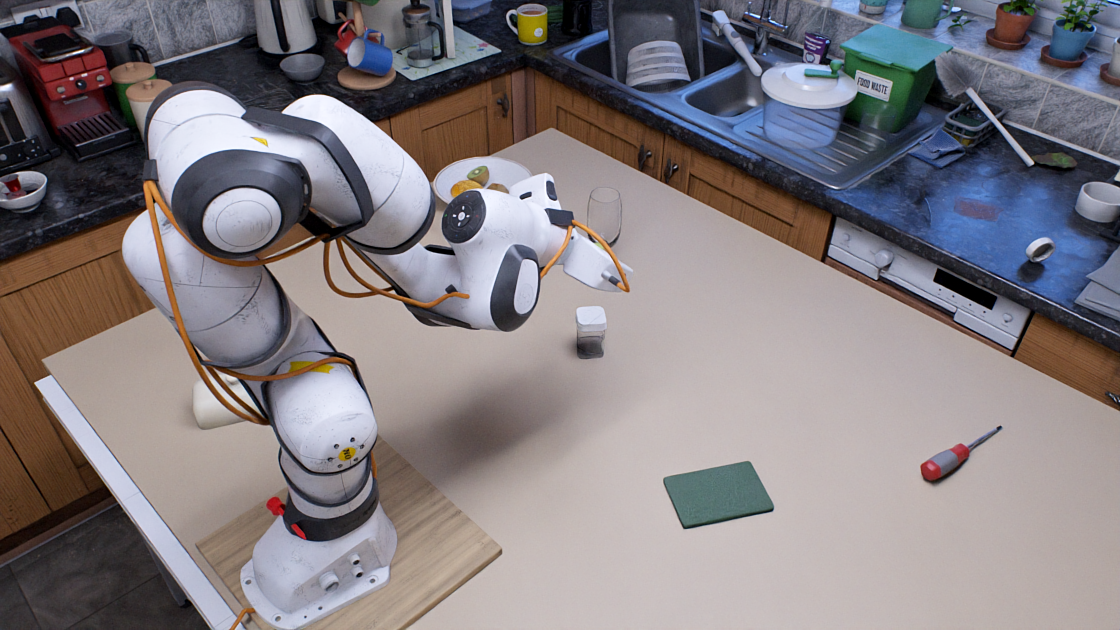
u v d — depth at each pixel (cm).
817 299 176.4
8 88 187.9
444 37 241.2
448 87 233.4
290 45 236.1
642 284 179.8
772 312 173.2
